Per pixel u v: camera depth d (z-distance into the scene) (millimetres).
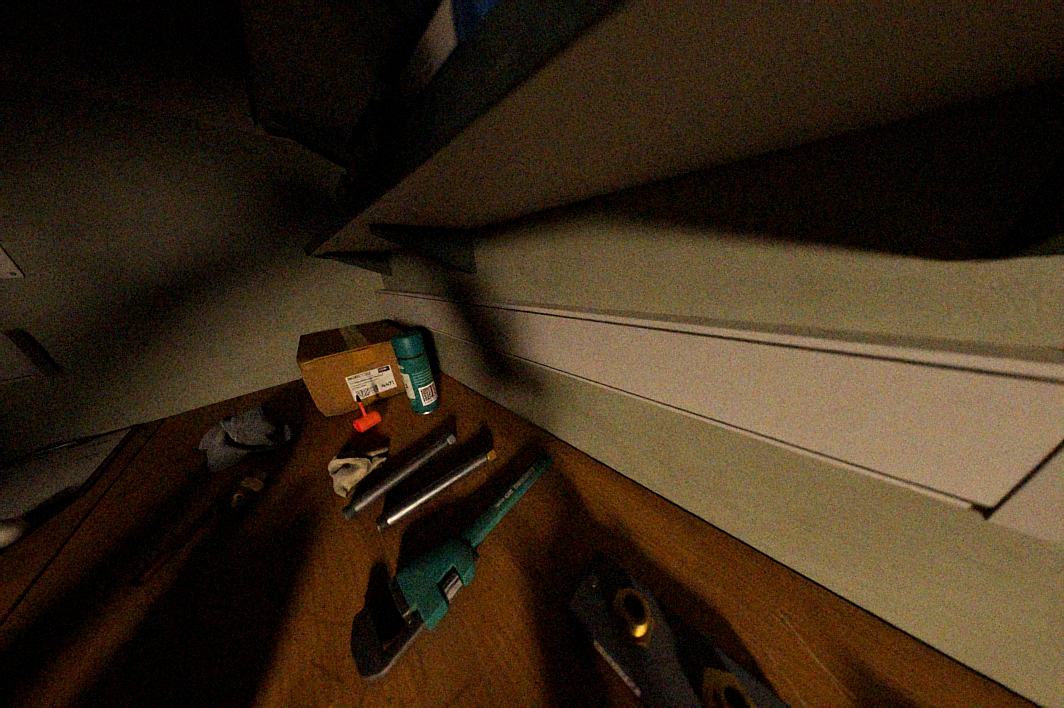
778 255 185
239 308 667
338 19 360
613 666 190
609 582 230
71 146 461
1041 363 113
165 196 548
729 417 210
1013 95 113
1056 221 104
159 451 482
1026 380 115
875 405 150
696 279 226
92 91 464
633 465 352
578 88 94
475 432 483
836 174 155
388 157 163
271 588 257
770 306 197
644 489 342
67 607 248
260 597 250
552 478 369
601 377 293
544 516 315
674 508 314
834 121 131
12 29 404
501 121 112
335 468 403
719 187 196
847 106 117
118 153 497
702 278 223
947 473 139
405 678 194
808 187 165
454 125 110
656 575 249
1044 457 117
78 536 321
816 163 159
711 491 283
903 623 201
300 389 716
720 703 154
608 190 241
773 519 246
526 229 349
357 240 479
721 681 160
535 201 265
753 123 128
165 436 530
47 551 304
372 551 287
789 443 187
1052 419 113
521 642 210
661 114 115
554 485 358
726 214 198
